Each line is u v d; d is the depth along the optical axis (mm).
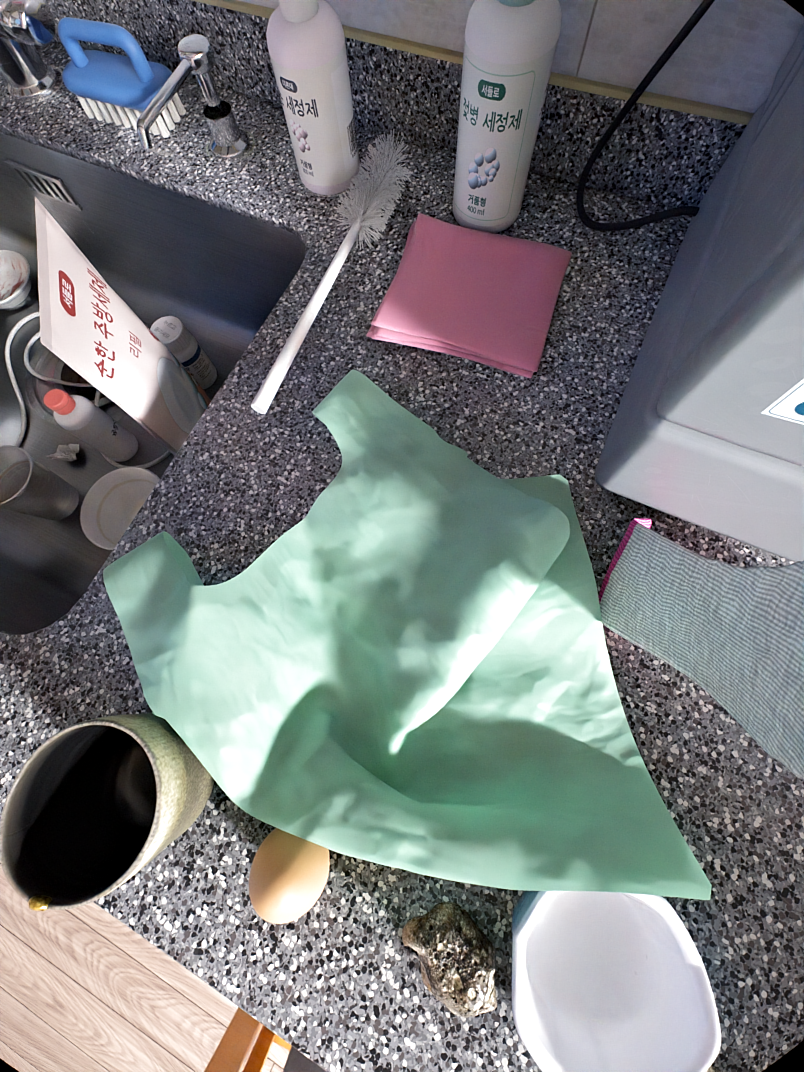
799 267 142
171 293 640
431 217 395
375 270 400
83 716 299
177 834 236
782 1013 232
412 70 394
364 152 446
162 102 380
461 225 406
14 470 541
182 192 457
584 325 368
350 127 392
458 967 229
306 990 247
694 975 202
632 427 254
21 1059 919
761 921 244
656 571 240
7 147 527
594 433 338
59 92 503
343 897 259
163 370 465
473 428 345
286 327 387
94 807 258
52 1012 944
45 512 542
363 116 446
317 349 377
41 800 230
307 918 257
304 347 379
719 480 245
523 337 360
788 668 164
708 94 332
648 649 250
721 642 199
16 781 215
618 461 274
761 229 185
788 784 262
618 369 353
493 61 292
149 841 203
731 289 188
